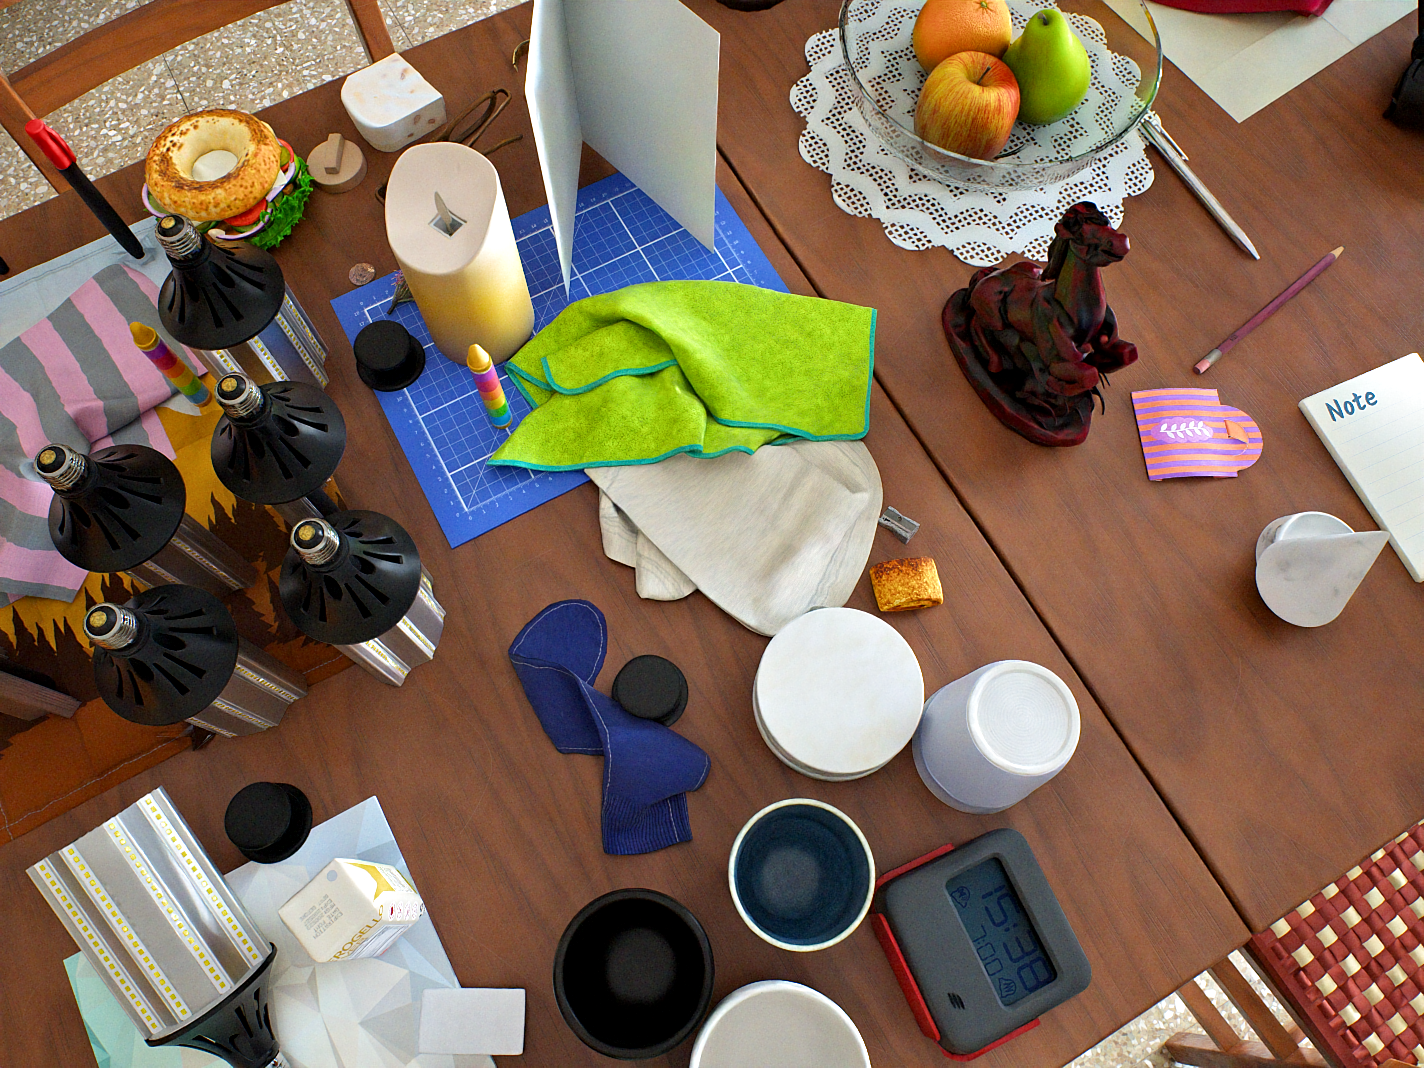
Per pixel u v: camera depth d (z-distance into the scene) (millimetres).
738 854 561
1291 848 637
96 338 741
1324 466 727
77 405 696
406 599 567
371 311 759
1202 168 815
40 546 672
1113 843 637
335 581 541
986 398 733
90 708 657
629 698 640
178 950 540
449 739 655
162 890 541
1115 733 662
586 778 648
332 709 661
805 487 703
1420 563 694
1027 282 684
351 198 797
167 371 683
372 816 634
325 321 759
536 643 675
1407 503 709
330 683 667
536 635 677
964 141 758
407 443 723
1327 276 782
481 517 705
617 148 779
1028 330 675
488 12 1867
